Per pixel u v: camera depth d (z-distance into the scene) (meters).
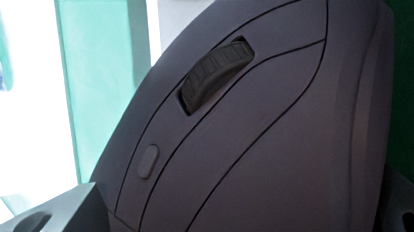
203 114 0.122
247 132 0.114
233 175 0.115
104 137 0.670
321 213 0.104
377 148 0.102
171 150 0.127
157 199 0.131
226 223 0.118
